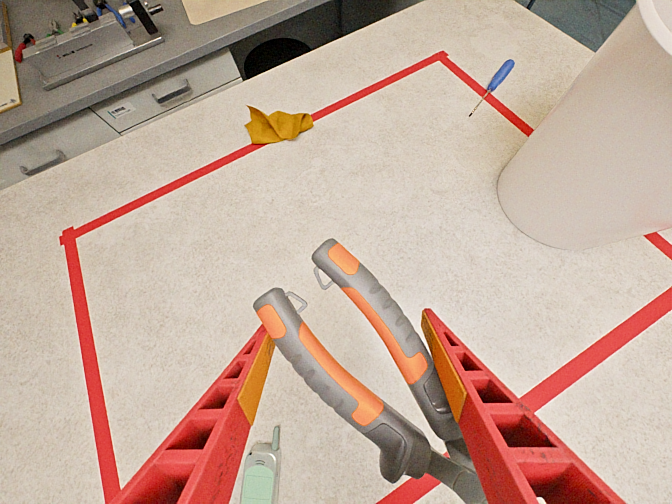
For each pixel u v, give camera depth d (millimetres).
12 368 391
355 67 575
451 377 96
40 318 417
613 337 350
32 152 676
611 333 351
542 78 524
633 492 293
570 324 359
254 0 701
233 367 107
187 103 777
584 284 377
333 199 457
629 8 1827
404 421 118
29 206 499
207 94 786
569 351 347
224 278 419
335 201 456
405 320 123
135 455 340
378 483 312
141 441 345
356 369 358
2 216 495
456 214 431
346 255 128
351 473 317
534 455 66
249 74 981
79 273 440
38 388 378
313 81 568
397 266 406
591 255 391
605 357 342
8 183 705
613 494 57
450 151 476
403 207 442
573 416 322
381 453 118
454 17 612
